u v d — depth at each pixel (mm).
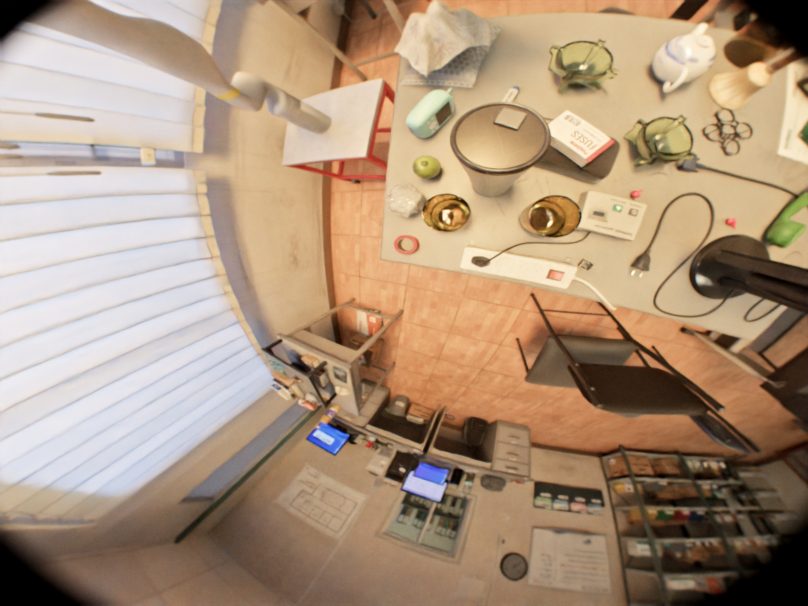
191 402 593
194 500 469
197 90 240
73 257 196
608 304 265
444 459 1213
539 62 111
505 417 1615
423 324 1426
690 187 114
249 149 587
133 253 357
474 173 157
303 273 1261
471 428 1650
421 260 406
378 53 507
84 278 233
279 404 1307
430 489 1116
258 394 1012
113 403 285
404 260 423
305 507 916
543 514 764
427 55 122
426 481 1201
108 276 296
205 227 556
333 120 435
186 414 555
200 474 579
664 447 814
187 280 553
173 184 382
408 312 1429
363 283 1471
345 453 1619
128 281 360
